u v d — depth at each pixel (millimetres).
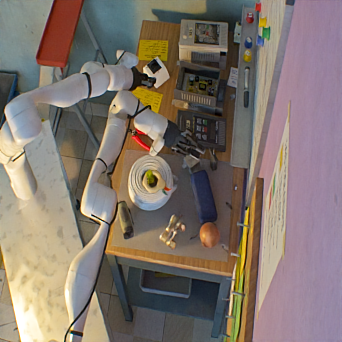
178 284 2366
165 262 1805
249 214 1325
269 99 1134
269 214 1021
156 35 2225
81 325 1490
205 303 2326
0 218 2001
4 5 2454
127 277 2619
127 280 2385
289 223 747
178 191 1913
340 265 425
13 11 2477
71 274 1513
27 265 1917
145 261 1877
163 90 2102
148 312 2539
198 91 2028
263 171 1259
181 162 1962
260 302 1001
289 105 871
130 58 1746
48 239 1959
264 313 921
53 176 2072
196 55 2085
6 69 2855
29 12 2465
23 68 2821
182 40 2061
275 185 970
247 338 1068
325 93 568
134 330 2503
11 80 2812
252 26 1838
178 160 1966
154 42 2207
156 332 2496
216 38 2057
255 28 1834
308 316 532
